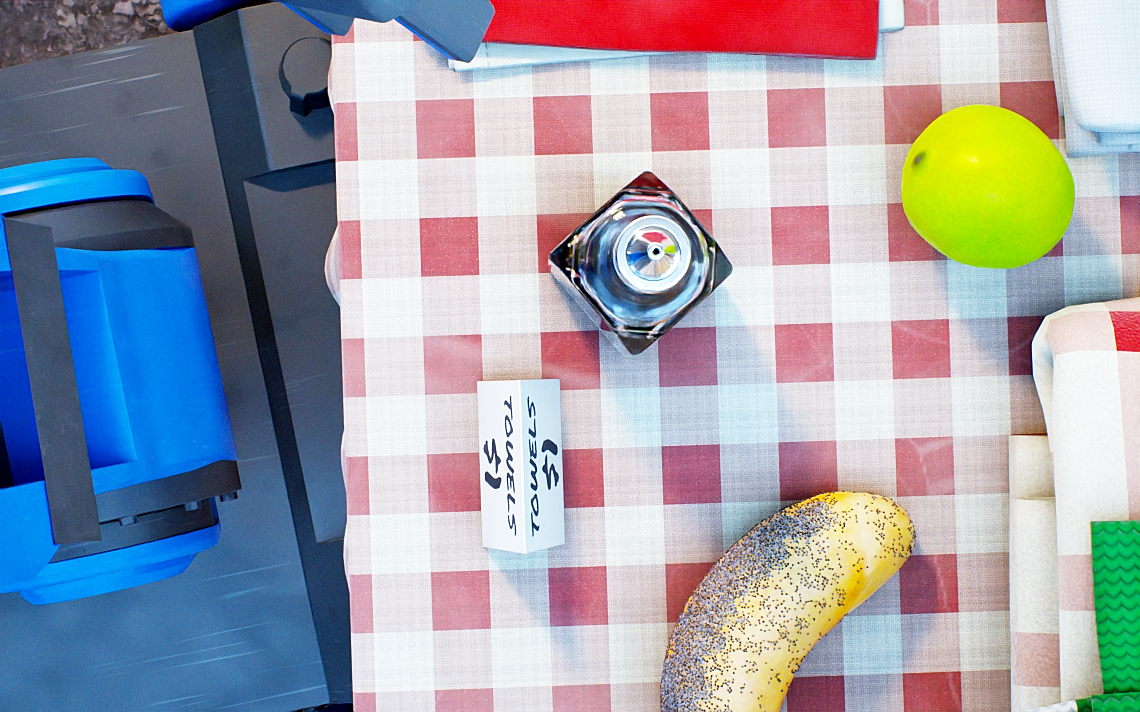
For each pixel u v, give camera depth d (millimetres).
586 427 1020
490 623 1019
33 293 953
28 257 955
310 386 1564
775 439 1022
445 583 1019
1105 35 992
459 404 1019
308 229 1564
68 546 1084
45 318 959
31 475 1036
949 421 1024
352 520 1018
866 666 1023
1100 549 920
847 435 1023
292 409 1564
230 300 1585
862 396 1023
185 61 1585
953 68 1024
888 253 1023
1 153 1582
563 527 1019
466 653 1019
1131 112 990
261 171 1550
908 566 1023
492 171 1020
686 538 1021
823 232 1023
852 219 1023
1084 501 943
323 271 1565
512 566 1020
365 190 1019
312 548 1568
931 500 1023
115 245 1083
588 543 1020
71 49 1754
